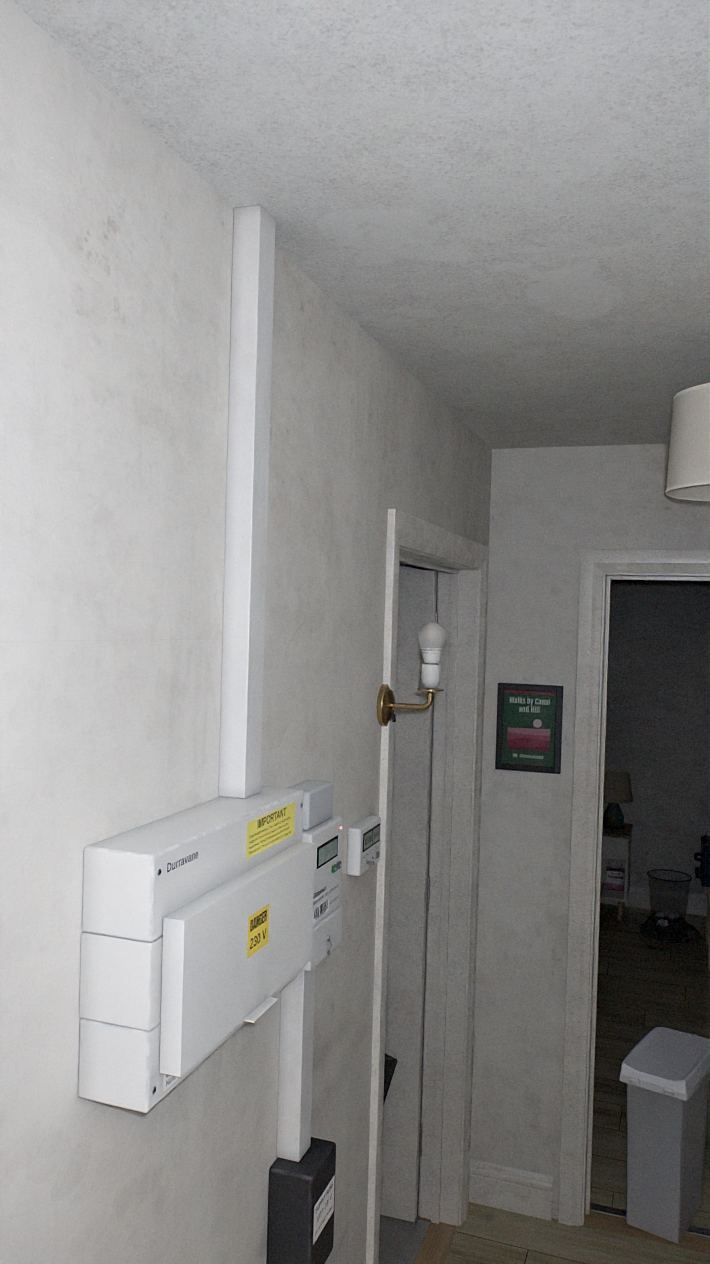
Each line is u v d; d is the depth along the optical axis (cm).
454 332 175.1
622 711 612.6
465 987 282.2
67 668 93.7
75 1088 97.3
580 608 283.0
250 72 92.9
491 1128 294.9
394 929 284.6
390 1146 285.6
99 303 96.7
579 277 145.4
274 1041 146.3
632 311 160.5
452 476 244.9
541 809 288.9
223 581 124.9
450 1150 284.1
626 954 521.5
